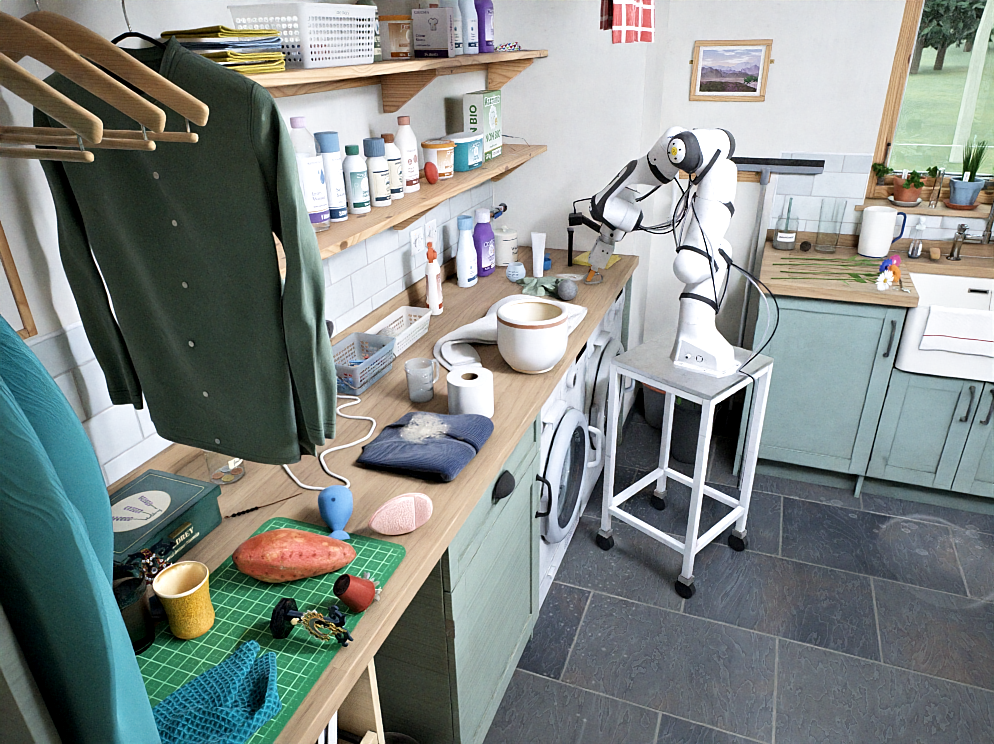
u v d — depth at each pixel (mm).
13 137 824
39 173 1149
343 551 1194
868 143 2837
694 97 2982
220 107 921
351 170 1734
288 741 924
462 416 1611
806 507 2843
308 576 1184
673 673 2122
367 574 1153
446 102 2484
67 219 1097
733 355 2204
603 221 2359
